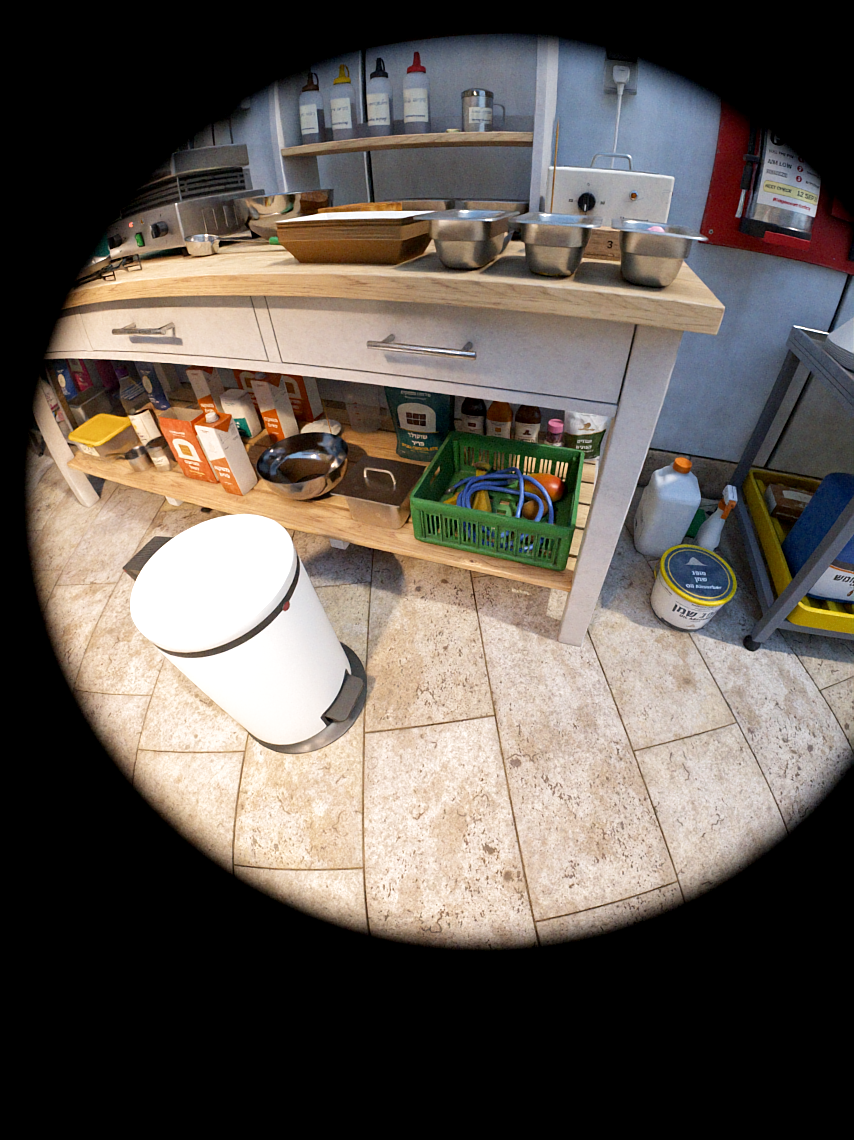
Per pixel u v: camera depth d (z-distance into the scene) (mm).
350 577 1109
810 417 1118
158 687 832
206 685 571
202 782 688
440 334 563
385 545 937
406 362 605
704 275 980
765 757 743
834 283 887
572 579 856
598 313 456
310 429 1300
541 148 731
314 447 1146
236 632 517
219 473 1026
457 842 649
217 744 752
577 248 454
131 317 686
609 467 622
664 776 731
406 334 577
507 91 832
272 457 1077
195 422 989
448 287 482
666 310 434
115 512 1284
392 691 867
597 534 715
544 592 1081
